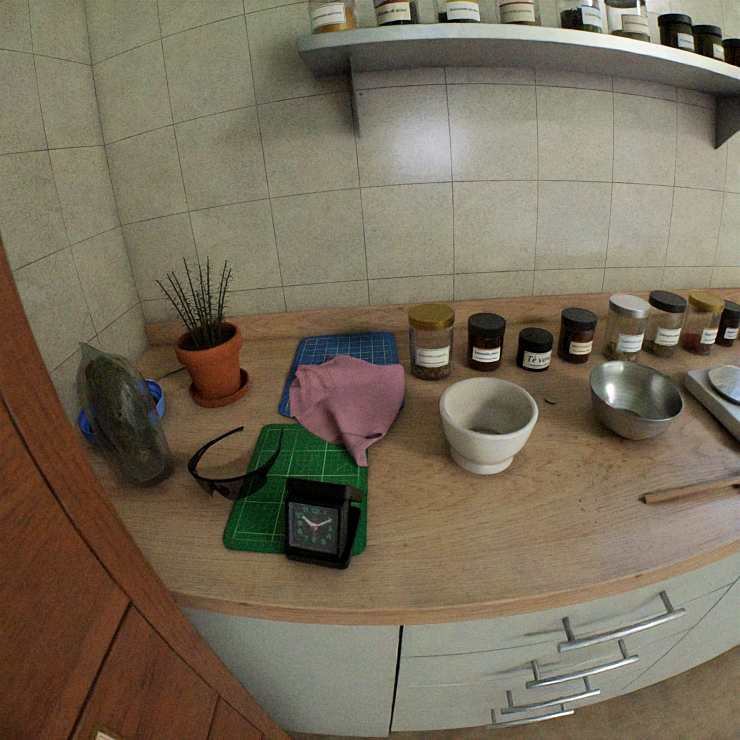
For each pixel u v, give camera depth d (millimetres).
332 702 562
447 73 658
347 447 536
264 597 356
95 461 580
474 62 607
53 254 650
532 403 459
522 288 824
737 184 606
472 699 513
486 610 317
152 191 833
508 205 752
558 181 712
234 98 729
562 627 369
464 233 793
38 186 600
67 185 681
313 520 379
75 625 141
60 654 125
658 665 474
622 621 365
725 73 370
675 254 720
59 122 637
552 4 553
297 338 920
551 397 576
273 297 911
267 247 862
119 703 151
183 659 231
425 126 711
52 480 151
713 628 407
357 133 735
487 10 587
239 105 735
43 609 125
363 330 897
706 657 495
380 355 789
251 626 423
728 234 663
